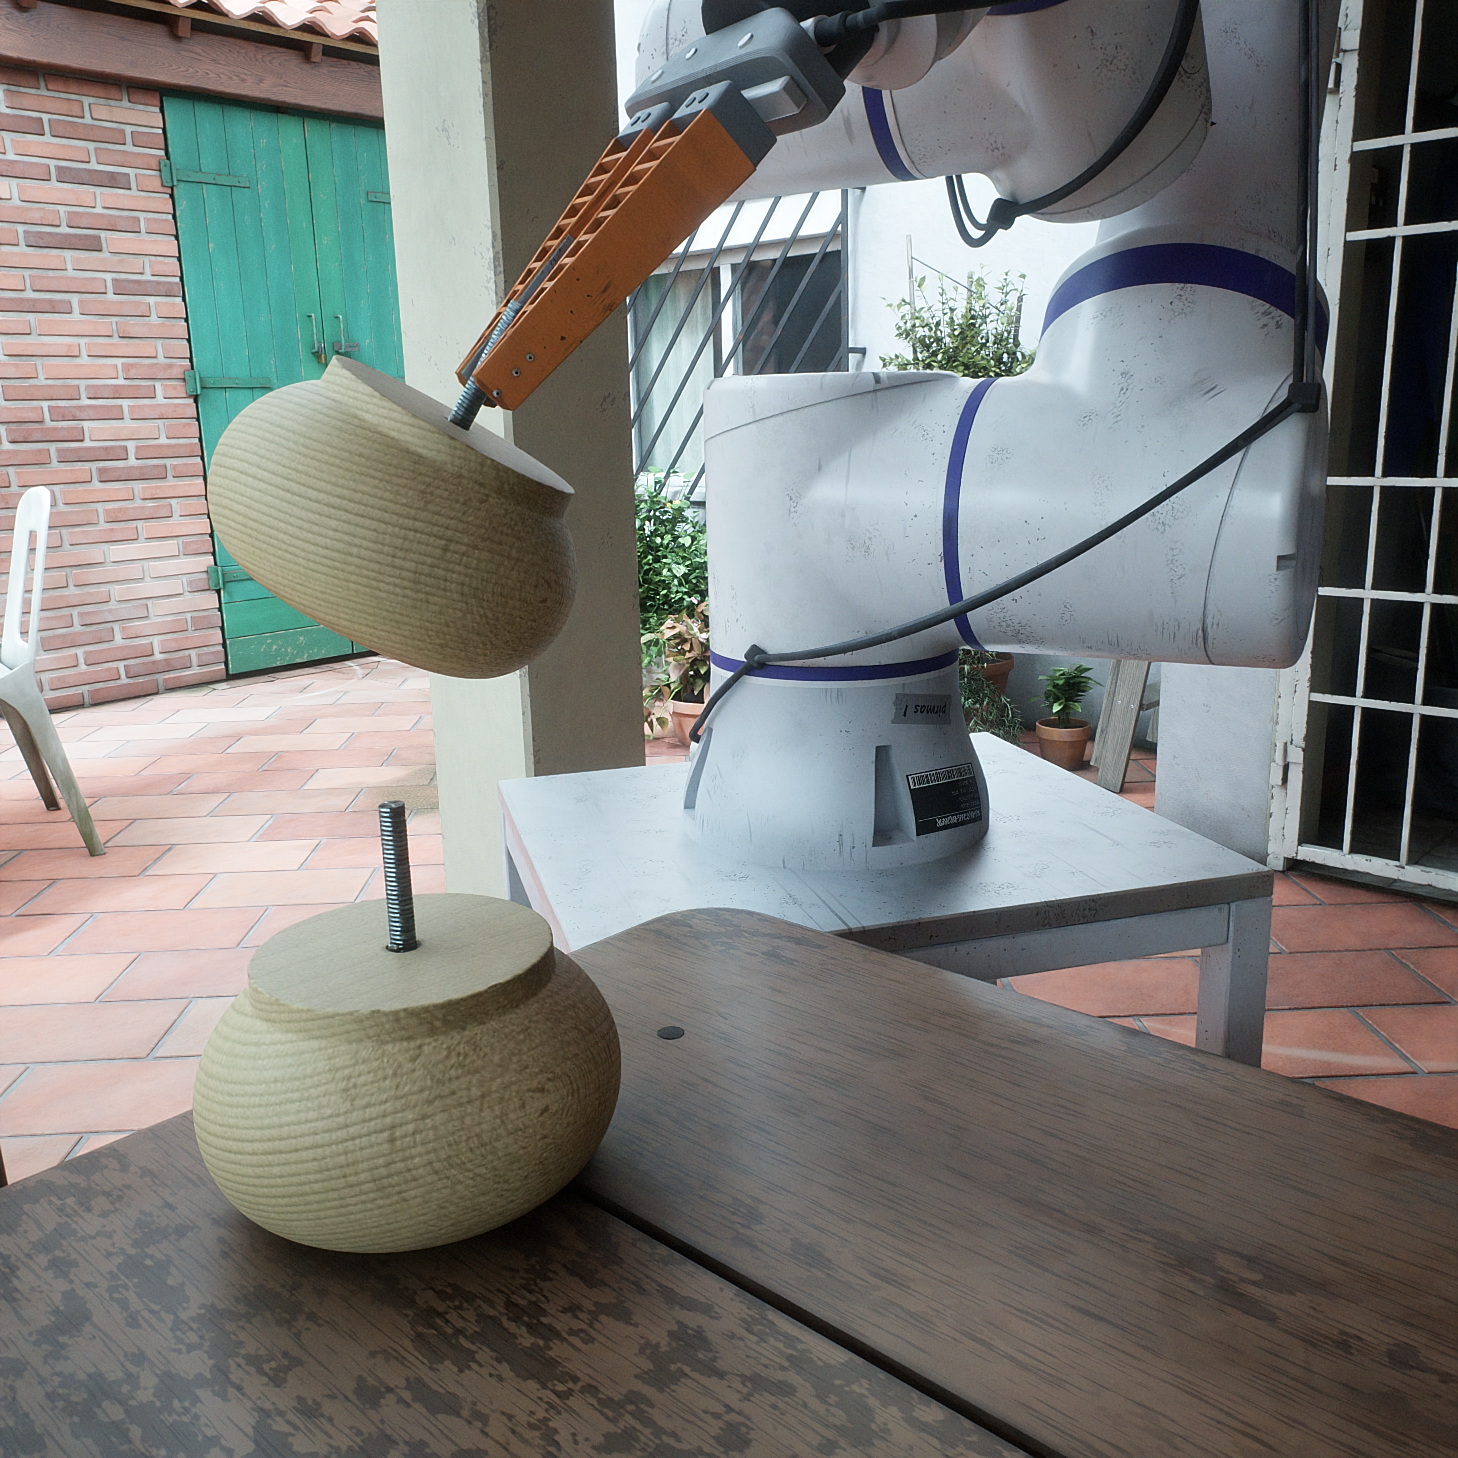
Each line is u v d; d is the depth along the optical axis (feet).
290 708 15.656
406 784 12.288
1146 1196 1.260
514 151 4.515
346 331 17.877
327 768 12.964
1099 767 11.466
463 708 5.149
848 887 2.452
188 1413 1.021
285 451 1.291
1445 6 10.412
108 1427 1.010
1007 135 1.844
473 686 5.077
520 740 4.937
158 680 16.651
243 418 1.356
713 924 1.950
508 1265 1.186
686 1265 1.179
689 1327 1.099
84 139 15.163
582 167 4.737
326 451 1.286
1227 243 2.287
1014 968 2.372
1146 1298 1.118
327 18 16.781
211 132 16.195
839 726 2.539
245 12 15.471
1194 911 2.455
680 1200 1.274
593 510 4.994
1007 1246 1.191
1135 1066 1.504
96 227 15.375
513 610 1.360
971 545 2.314
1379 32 8.590
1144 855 2.580
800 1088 1.476
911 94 1.844
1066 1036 1.579
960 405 2.378
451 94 4.524
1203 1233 1.203
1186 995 7.533
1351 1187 1.266
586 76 4.696
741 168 1.384
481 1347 1.083
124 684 16.326
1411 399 10.359
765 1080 1.495
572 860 2.642
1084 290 2.391
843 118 1.905
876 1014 1.649
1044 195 1.930
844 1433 0.982
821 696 2.534
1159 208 2.432
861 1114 1.418
